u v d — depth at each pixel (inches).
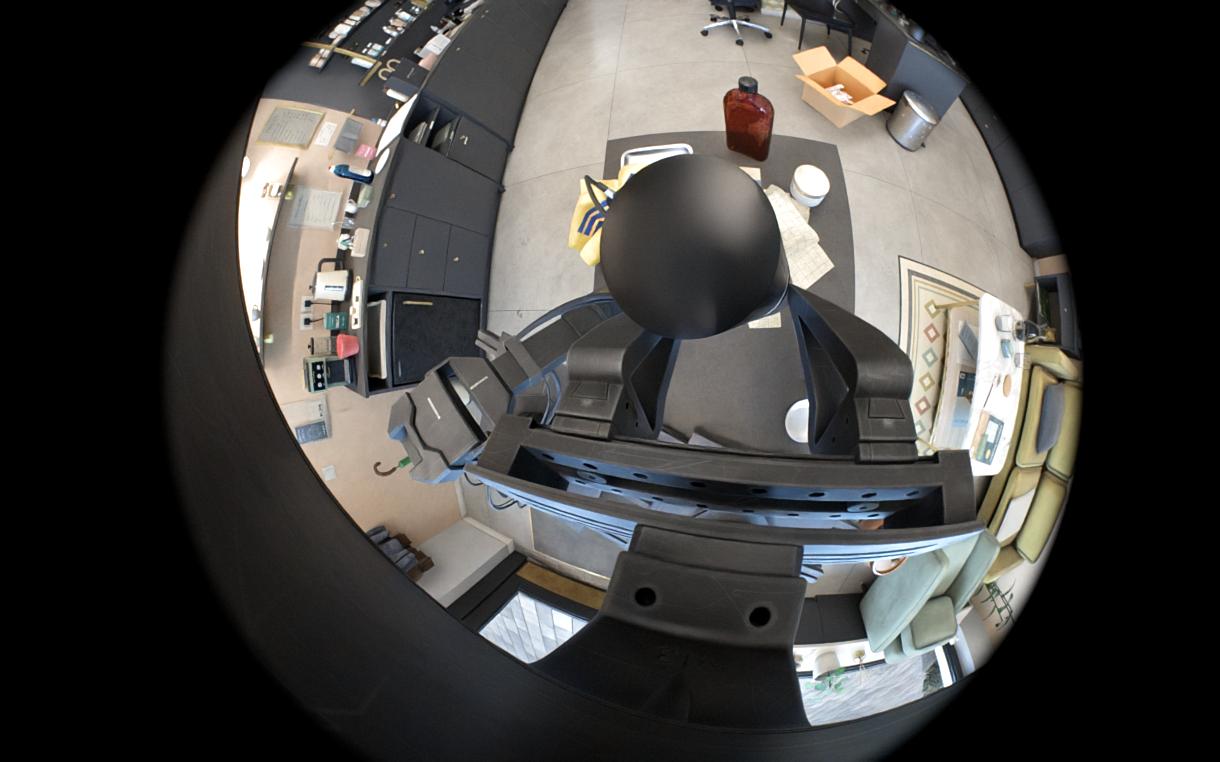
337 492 40.97
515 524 75.96
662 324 2.69
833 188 15.03
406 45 19.48
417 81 24.95
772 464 2.24
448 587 52.33
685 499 3.21
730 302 2.25
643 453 2.73
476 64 33.53
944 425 29.03
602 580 67.69
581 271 57.46
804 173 14.24
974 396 19.31
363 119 26.38
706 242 2.17
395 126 29.54
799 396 18.82
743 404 20.48
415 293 46.66
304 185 21.69
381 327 39.96
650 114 46.24
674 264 2.38
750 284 2.12
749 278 2.10
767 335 19.17
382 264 36.59
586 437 3.11
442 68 26.84
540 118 55.54
